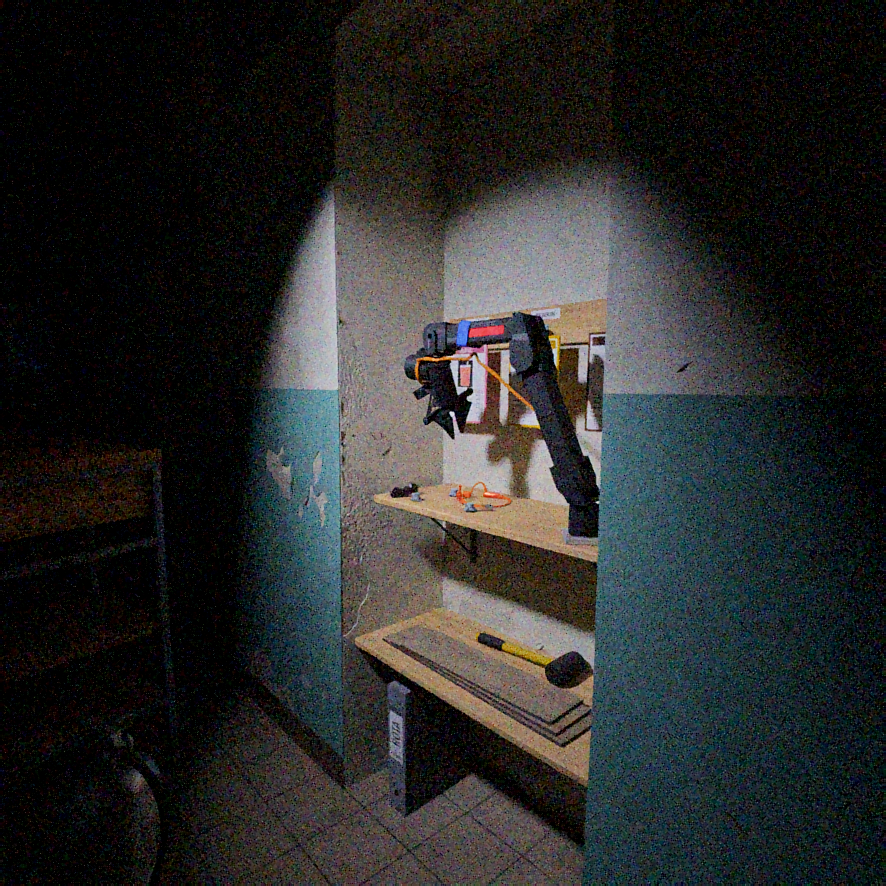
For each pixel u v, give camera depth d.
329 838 1.418
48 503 1.347
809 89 0.648
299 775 1.658
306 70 1.477
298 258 1.575
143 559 3.144
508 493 1.552
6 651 1.420
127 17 2.618
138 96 2.638
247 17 1.859
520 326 1.098
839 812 0.681
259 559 1.928
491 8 1.292
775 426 0.700
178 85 2.220
